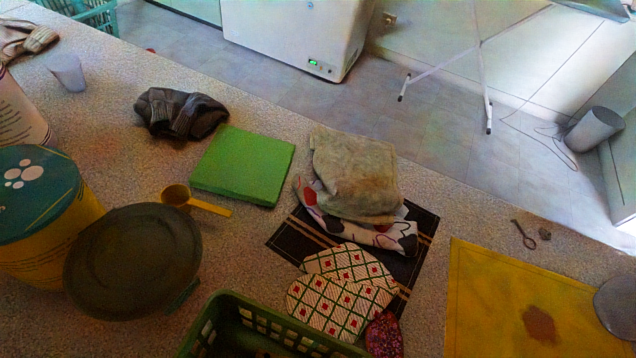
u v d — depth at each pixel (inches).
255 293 18.37
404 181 25.28
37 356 15.14
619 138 85.79
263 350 16.11
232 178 22.30
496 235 23.38
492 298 20.14
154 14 101.11
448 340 18.17
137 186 21.49
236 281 18.62
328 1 74.97
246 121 26.78
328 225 21.05
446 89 99.41
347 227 21.21
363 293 18.42
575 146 88.58
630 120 84.74
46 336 15.67
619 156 82.91
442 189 25.35
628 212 71.74
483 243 22.78
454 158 80.77
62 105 24.89
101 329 16.18
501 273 21.32
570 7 62.52
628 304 20.91
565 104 92.19
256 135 25.19
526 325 19.39
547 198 76.97
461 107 94.72
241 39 93.25
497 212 24.73
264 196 21.64
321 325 17.68
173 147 23.97
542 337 19.08
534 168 82.91
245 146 24.34
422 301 19.53
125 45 30.66
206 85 28.83
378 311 17.65
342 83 93.32
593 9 61.06
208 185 21.57
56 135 23.07
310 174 24.31
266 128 26.62
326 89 90.45
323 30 80.65
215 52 93.47
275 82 88.99
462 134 87.08
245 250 19.86
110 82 27.25
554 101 92.85
